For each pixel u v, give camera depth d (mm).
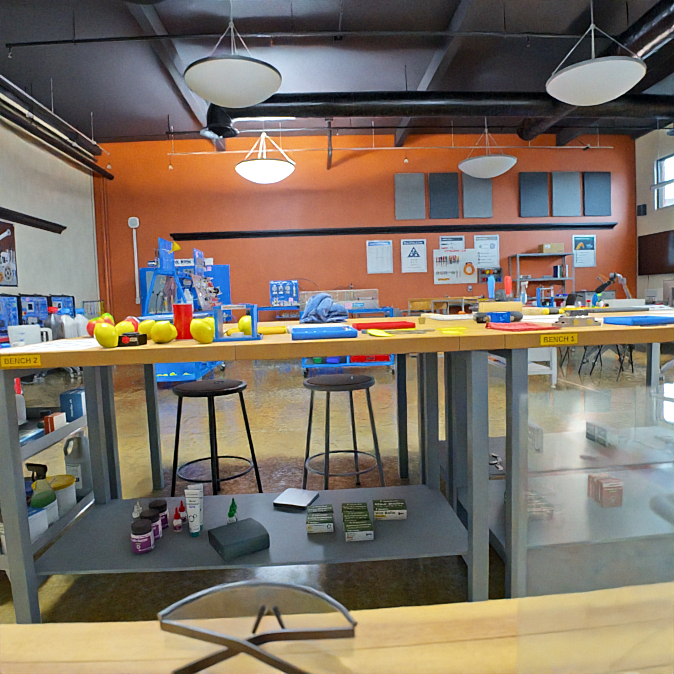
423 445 2129
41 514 1771
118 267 9654
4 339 4869
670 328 1384
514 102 6726
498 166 7606
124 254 9642
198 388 2266
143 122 8506
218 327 1428
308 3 5230
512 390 1410
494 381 5641
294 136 9641
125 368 8052
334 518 1775
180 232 9666
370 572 1782
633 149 9997
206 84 4375
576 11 5459
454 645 354
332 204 9775
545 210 9947
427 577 1733
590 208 9991
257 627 365
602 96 4690
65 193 8326
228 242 9728
